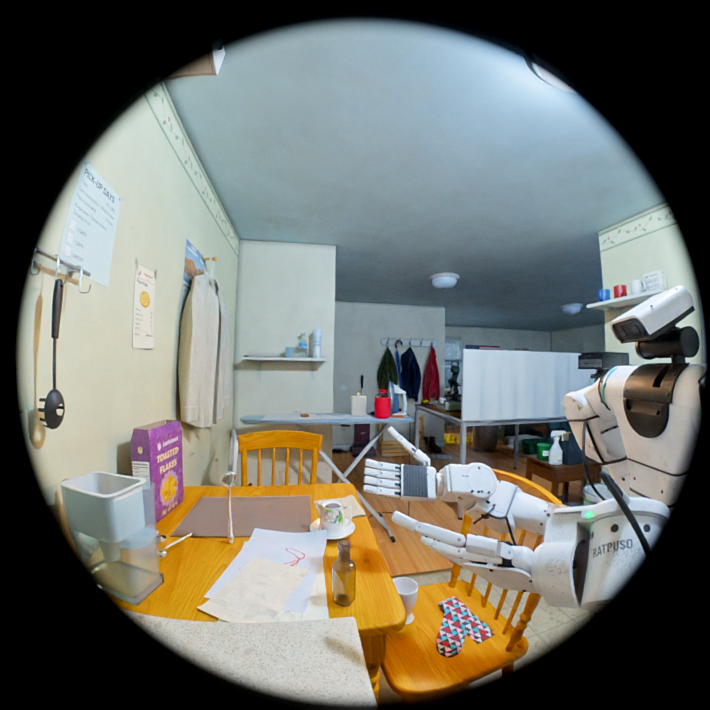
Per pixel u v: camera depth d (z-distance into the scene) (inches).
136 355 37.02
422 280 133.42
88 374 27.52
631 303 66.68
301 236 90.22
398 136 48.55
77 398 25.77
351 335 177.26
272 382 92.96
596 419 22.33
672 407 13.80
